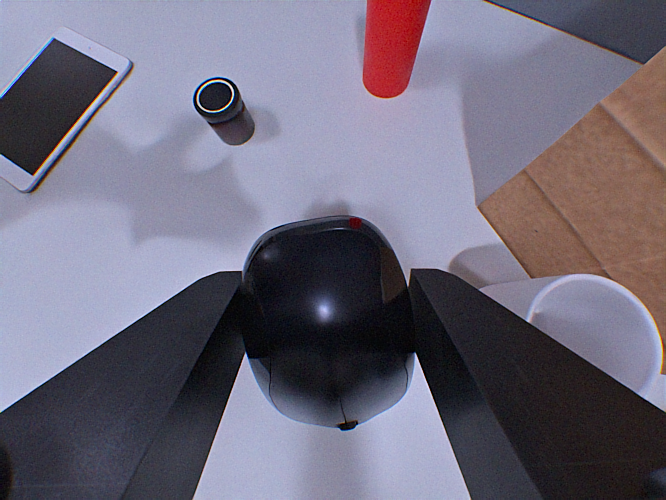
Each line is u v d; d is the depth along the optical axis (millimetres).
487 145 289
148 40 334
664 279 153
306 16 331
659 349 145
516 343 65
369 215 279
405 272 267
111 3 349
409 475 233
